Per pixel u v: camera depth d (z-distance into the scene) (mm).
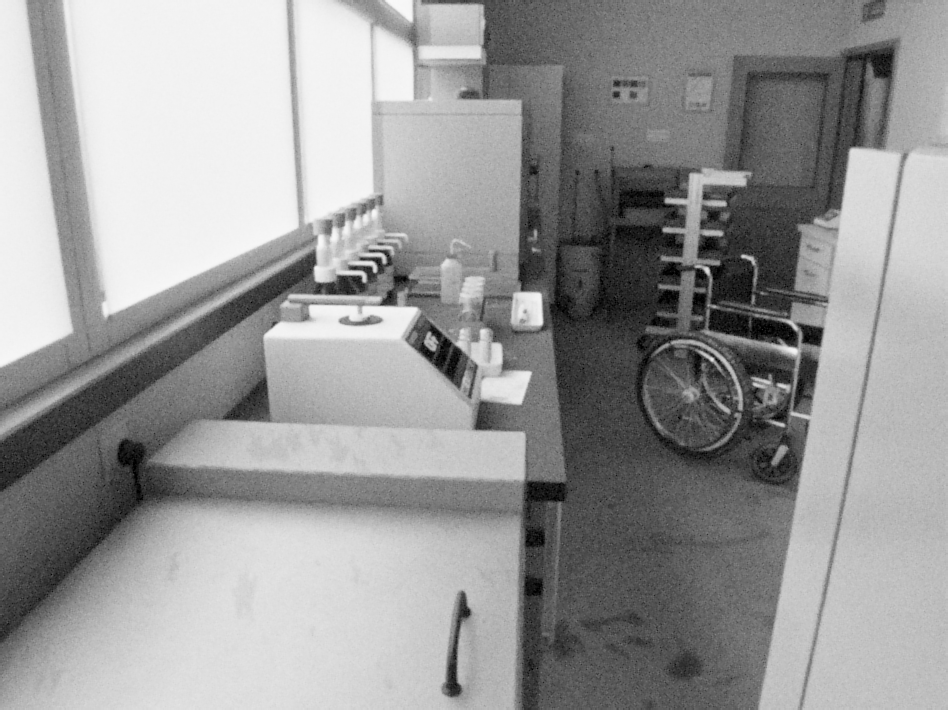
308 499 1056
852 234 231
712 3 5467
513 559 916
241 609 814
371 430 1181
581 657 2081
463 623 797
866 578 207
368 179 2960
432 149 2590
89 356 1098
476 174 2605
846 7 5296
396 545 945
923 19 4206
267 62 1778
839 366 239
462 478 1028
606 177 5929
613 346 5012
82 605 813
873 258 216
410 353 1337
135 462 1080
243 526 984
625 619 2245
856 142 6058
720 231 4461
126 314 1176
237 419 1471
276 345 1352
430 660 740
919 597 178
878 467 203
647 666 2044
